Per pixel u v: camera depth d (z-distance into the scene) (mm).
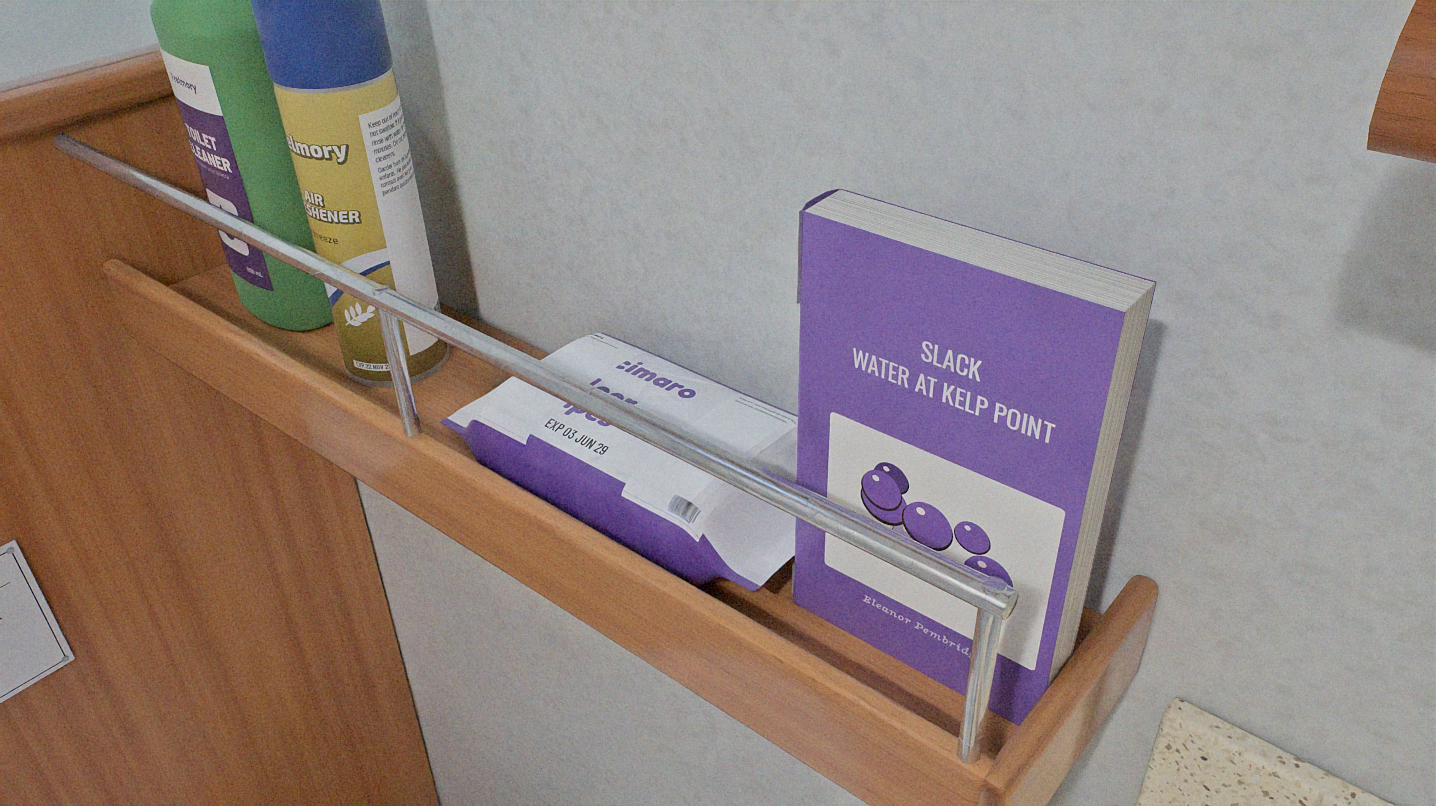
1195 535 425
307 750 968
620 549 460
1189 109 355
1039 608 387
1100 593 467
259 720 915
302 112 528
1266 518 403
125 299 674
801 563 459
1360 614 397
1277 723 441
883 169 439
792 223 481
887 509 412
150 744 842
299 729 952
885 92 422
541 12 521
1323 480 383
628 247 558
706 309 542
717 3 453
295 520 870
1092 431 340
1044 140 390
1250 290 369
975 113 402
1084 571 386
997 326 344
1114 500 441
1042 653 396
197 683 854
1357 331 353
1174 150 363
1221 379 389
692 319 552
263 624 882
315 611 919
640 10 481
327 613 930
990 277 338
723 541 459
